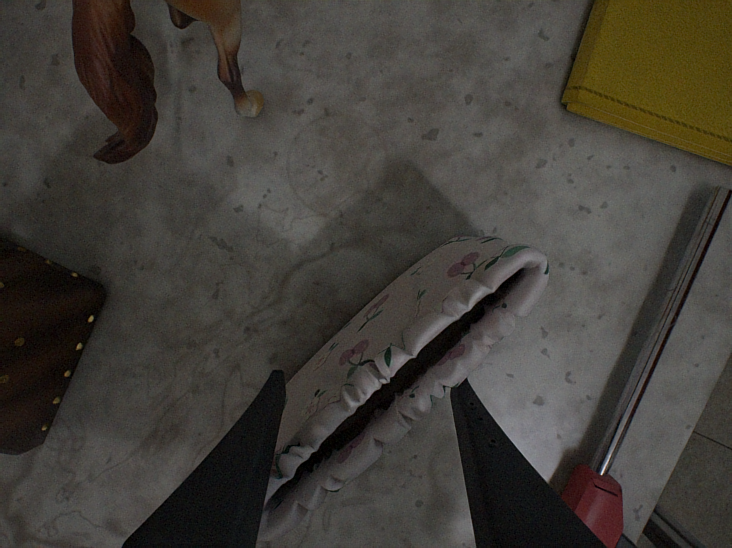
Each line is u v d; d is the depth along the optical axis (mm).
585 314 241
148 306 247
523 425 243
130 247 246
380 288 243
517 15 237
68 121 246
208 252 245
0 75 246
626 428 228
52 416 244
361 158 242
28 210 248
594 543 105
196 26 242
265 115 242
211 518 110
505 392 243
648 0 226
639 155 237
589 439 242
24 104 246
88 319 236
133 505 251
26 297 209
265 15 241
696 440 1033
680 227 238
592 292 240
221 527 108
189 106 243
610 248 239
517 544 105
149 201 245
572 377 242
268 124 242
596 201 239
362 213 242
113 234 247
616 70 228
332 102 241
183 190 245
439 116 240
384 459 246
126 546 104
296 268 244
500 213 240
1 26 245
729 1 226
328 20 240
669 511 1039
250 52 242
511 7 237
